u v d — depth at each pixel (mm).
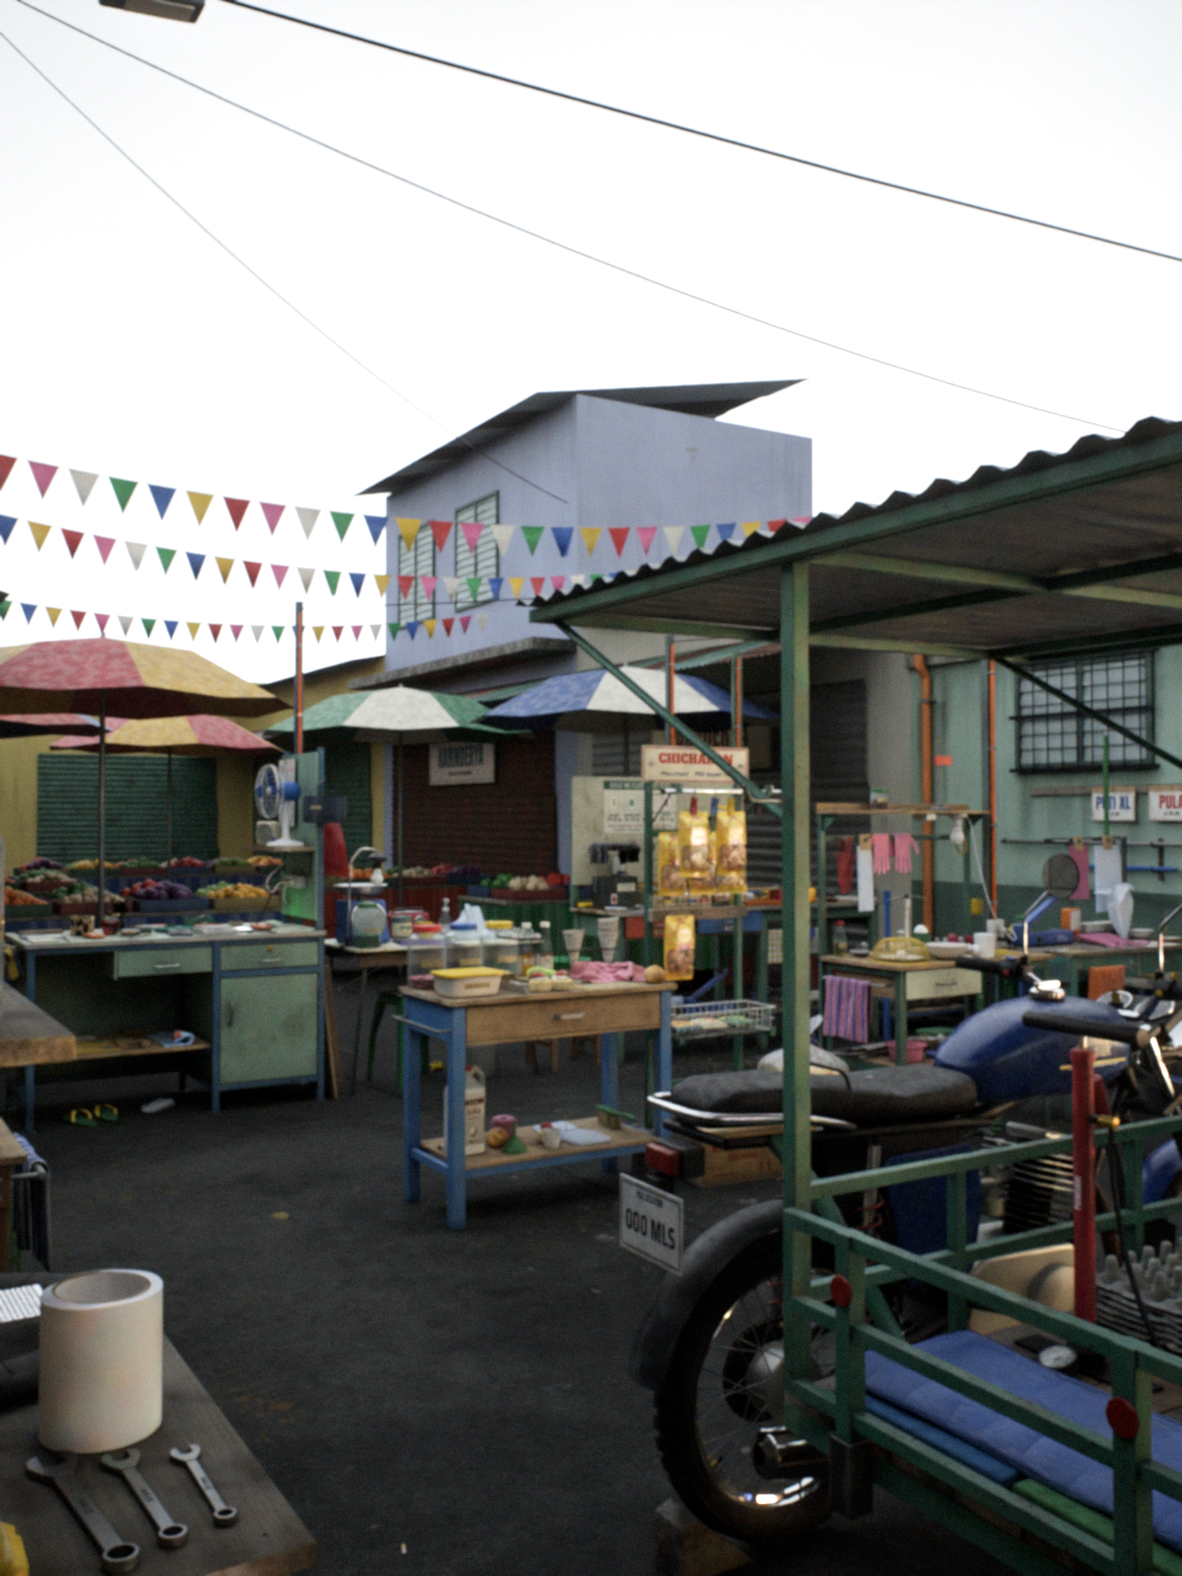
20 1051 893
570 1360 3335
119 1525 1027
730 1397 2537
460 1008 4408
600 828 7744
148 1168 5158
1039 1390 1966
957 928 8953
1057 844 8258
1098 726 7988
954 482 1691
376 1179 4999
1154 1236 2539
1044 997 2888
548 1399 3112
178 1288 3846
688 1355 2387
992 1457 1776
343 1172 5098
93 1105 6285
